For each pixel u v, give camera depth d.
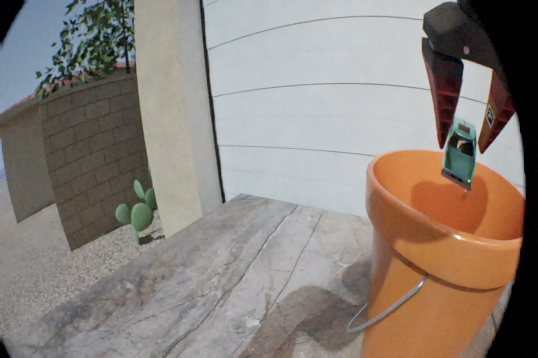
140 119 3.202
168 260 0.633
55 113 2.069
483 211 0.193
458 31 0.067
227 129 1.007
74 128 2.363
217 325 0.418
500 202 0.150
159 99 1.023
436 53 0.100
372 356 0.228
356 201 0.741
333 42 0.618
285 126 0.830
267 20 0.722
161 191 1.252
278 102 0.819
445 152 0.147
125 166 3.109
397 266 0.170
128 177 3.172
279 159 0.894
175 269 0.594
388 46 0.510
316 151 0.788
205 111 1.005
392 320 0.183
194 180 1.023
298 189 0.877
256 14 0.738
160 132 1.092
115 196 3.023
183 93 0.903
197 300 0.486
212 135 1.057
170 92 0.955
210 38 0.903
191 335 0.397
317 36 0.643
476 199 0.210
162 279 0.558
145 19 0.928
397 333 0.175
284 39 0.717
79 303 0.455
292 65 0.733
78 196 2.531
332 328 0.369
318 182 0.815
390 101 0.570
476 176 0.208
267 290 0.494
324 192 0.812
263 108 0.866
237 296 0.488
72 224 2.471
